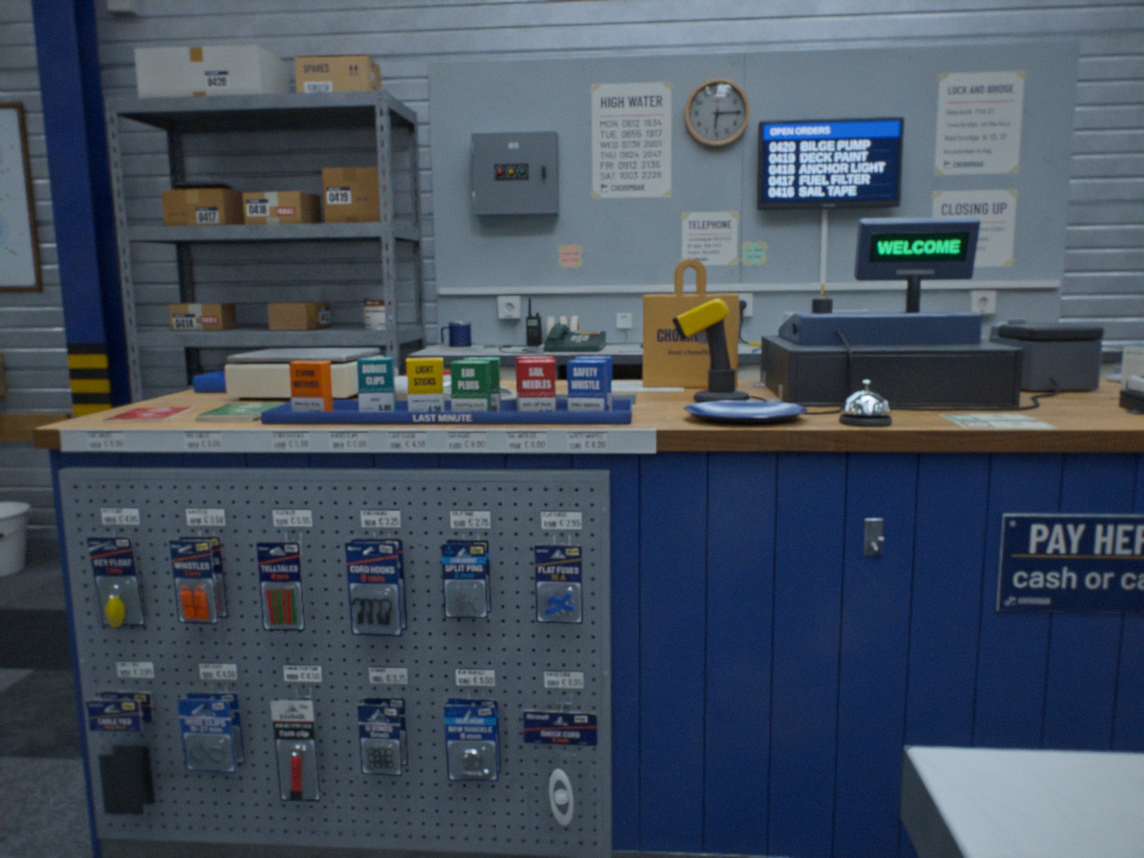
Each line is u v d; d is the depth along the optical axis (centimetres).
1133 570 144.5
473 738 150.2
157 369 382.3
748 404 161.4
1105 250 342.7
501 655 153.0
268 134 361.0
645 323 195.9
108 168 367.4
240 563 154.1
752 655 152.6
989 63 333.3
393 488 152.4
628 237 354.2
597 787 155.5
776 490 147.9
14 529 366.6
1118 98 333.4
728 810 157.6
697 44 342.7
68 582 160.8
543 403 153.7
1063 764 39.3
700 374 196.7
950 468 144.8
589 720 145.6
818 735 154.0
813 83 339.4
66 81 348.2
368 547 145.4
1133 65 331.2
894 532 147.2
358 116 355.4
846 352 165.2
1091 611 146.1
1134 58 330.9
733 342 194.9
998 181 339.7
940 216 343.3
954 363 163.9
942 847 35.7
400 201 361.0
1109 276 343.8
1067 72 331.6
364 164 359.8
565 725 146.2
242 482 151.7
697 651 153.3
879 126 331.9
